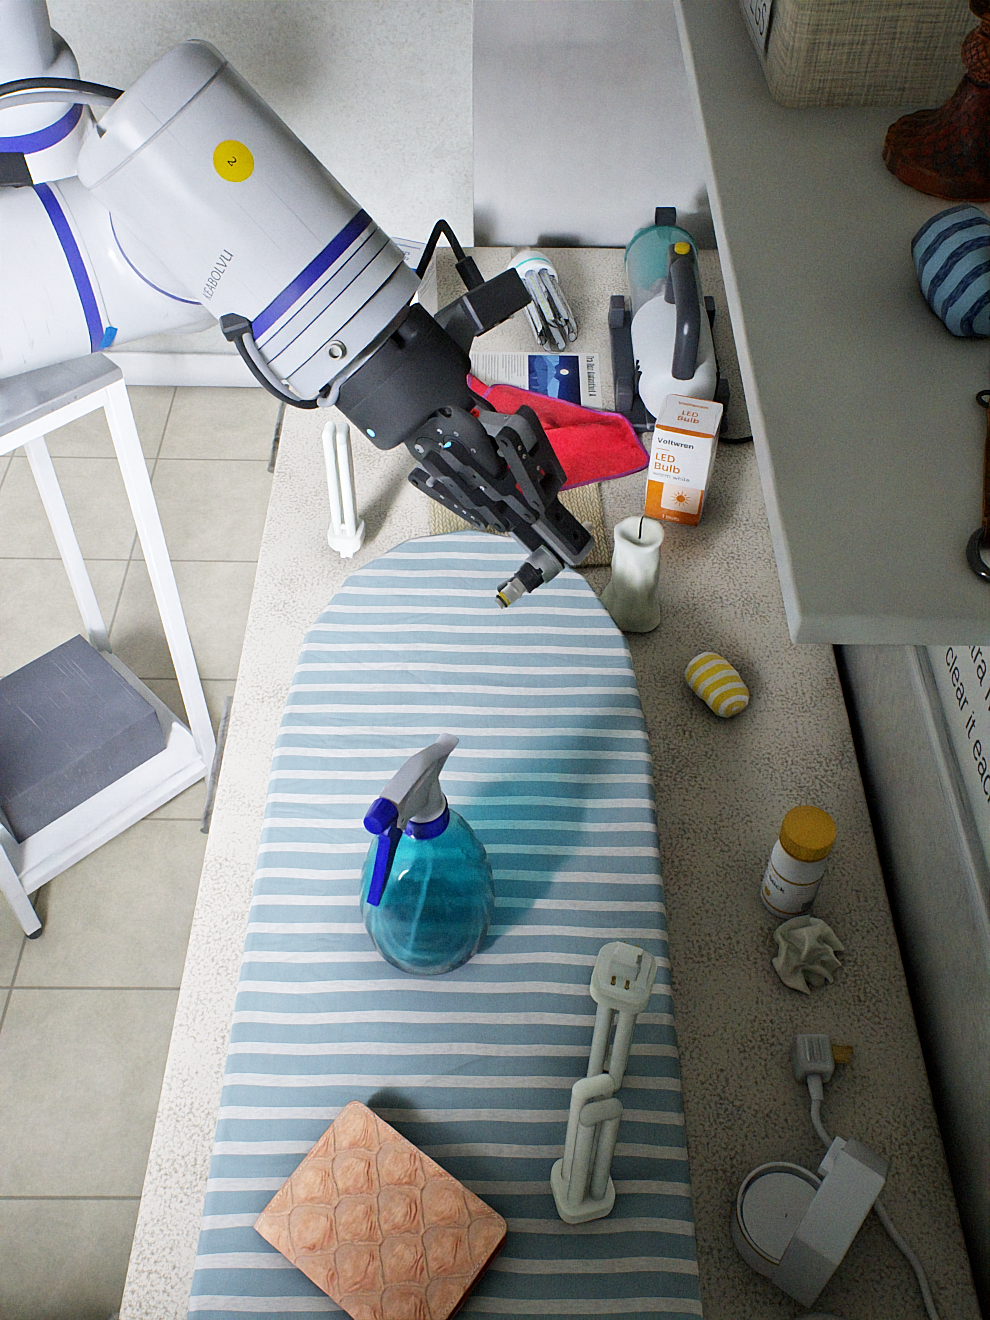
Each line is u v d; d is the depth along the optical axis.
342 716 1.049
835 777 1.152
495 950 0.914
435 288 1.526
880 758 1.146
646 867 0.959
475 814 0.988
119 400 1.559
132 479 1.644
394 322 0.718
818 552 0.538
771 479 0.570
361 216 0.703
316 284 0.683
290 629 1.261
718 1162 0.930
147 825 2.180
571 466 1.412
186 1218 0.902
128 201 0.673
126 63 2.421
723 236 0.699
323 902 0.937
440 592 1.141
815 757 1.166
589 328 1.589
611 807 0.994
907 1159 0.934
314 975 0.900
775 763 1.161
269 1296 0.767
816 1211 0.805
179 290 0.746
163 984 1.992
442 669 1.082
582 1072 0.856
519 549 1.177
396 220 2.652
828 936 1.030
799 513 0.553
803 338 0.635
